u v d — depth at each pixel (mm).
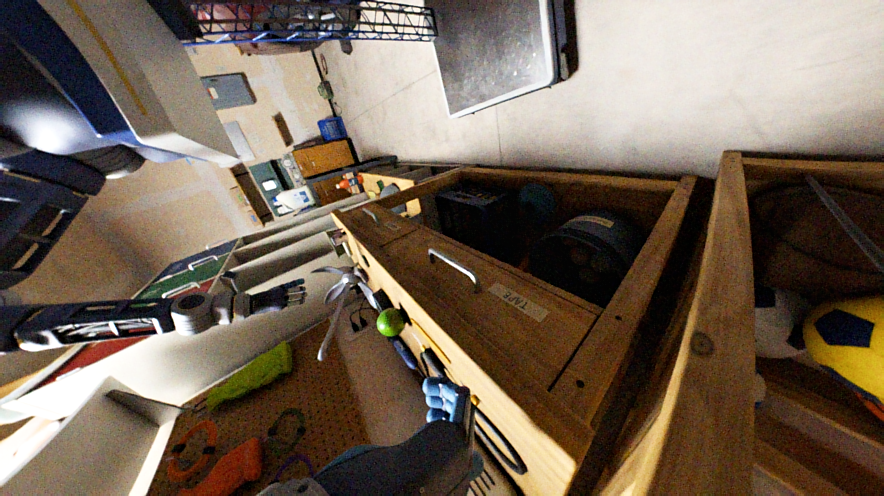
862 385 282
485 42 785
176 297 898
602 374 212
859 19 331
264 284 860
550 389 219
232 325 818
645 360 626
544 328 275
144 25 296
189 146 339
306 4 639
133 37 246
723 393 119
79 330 323
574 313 286
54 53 203
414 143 1860
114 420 552
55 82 207
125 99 236
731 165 438
